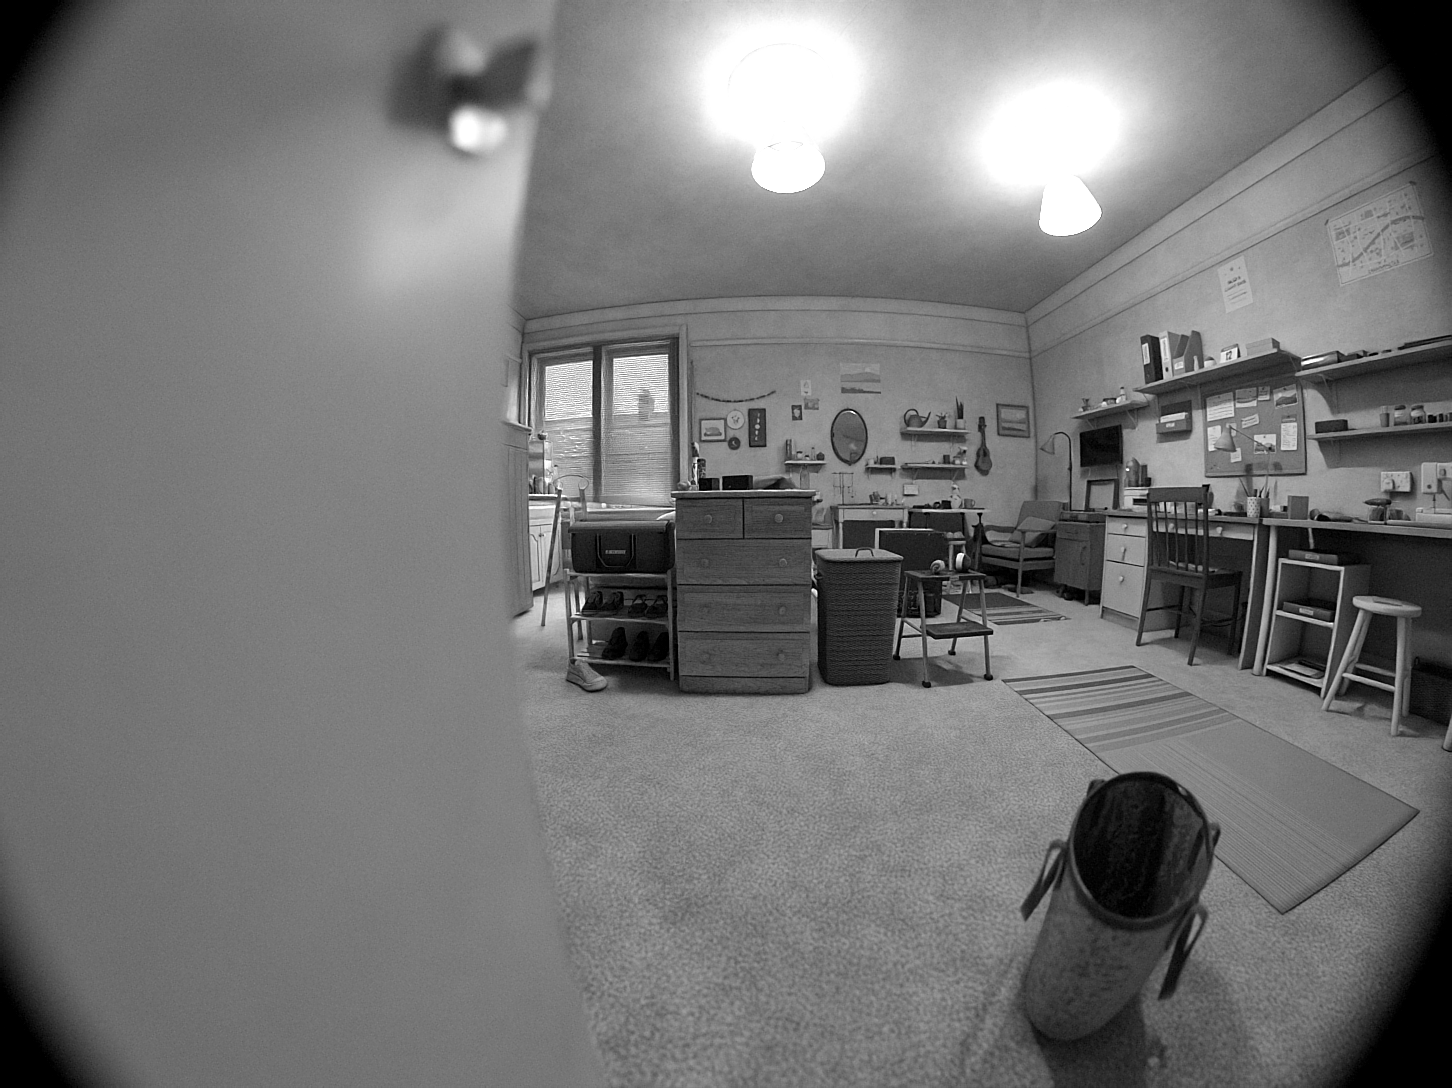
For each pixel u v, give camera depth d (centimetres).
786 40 125.4
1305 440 103.8
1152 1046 23.8
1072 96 116.0
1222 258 134.7
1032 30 92.5
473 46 10.4
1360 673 69.4
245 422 6.2
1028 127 142.8
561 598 364.3
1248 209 107.0
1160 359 195.7
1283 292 101.1
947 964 51.4
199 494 5.2
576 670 185.1
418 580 12.2
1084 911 32.3
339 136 6.9
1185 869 35.6
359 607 9.7
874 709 154.3
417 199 10.4
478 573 15.7
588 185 222.1
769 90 154.5
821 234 279.8
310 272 7.2
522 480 302.4
